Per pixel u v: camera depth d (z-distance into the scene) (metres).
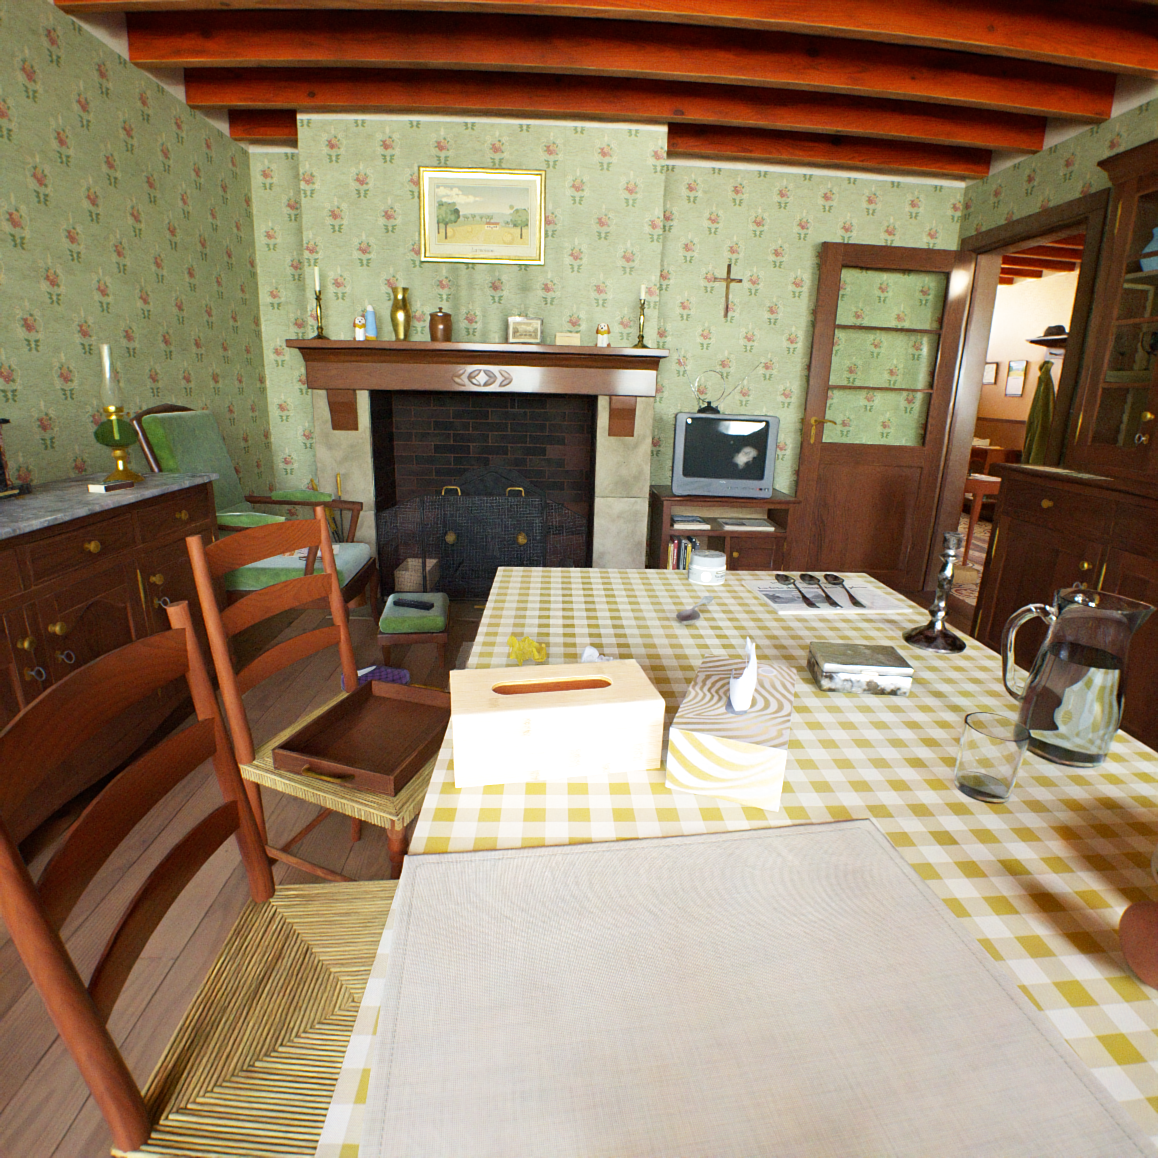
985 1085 0.378
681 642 1.098
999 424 6.577
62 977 0.521
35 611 1.493
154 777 0.717
